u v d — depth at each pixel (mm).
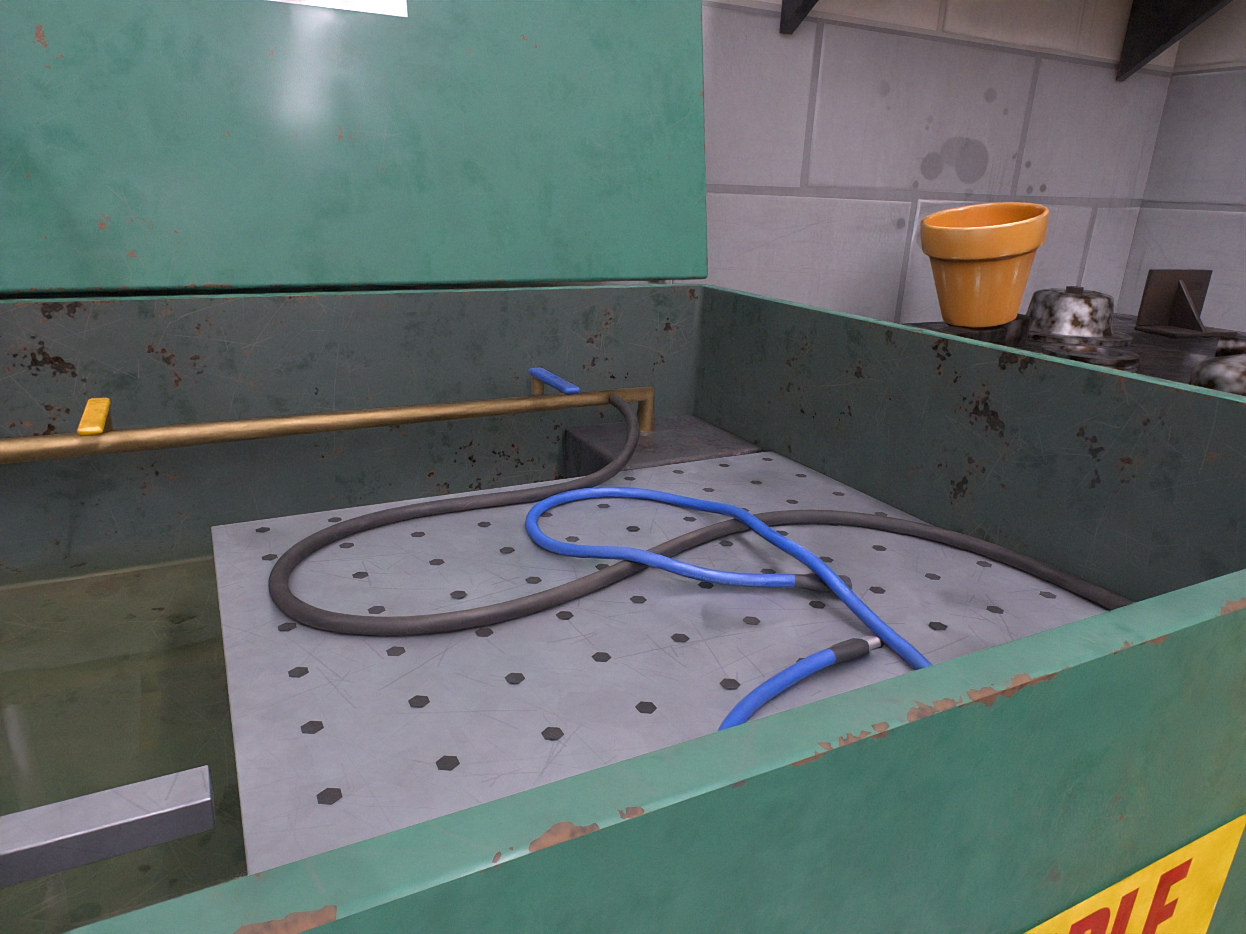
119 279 596
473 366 726
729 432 793
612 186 758
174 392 625
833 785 142
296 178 639
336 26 636
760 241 1073
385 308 676
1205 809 221
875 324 606
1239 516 405
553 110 723
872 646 403
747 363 753
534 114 716
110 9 571
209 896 105
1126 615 185
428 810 299
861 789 146
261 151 625
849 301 1173
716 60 967
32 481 601
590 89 735
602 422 804
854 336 627
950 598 472
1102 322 1105
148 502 641
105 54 573
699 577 471
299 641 405
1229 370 740
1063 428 483
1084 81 1247
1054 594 481
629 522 563
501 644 409
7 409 580
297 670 381
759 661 402
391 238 677
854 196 1121
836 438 659
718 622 437
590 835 119
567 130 731
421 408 672
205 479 654
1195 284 1234
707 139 993
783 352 705
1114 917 214
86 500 621
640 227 777
